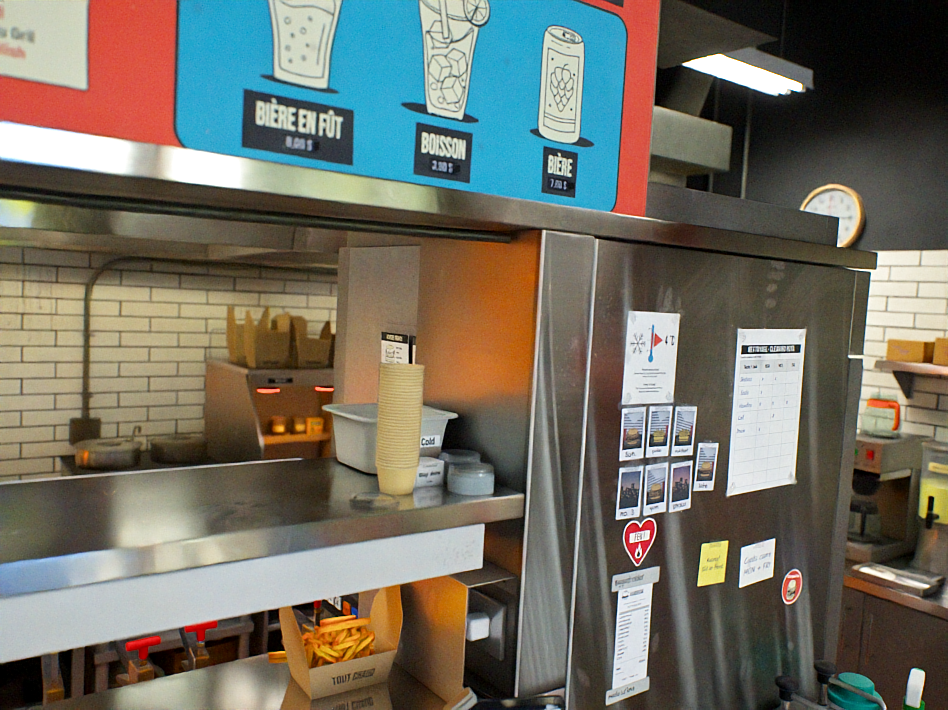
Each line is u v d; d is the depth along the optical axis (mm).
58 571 785
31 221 2270
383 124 966
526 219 1089
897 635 2757
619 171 1208
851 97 3597
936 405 3309
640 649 1324
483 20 1038
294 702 1132
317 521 948
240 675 1202
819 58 3720
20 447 3253
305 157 912
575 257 1151
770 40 2336
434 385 1346
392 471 1086
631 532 1284
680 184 3821
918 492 3205
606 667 1279
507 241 1177
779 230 1578
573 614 1216
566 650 1214
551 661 1198
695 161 3507
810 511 1595
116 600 825
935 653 2657
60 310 3290
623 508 1267
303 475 1175
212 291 3650
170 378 3575
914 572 2907
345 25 926
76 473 2909
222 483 1103
